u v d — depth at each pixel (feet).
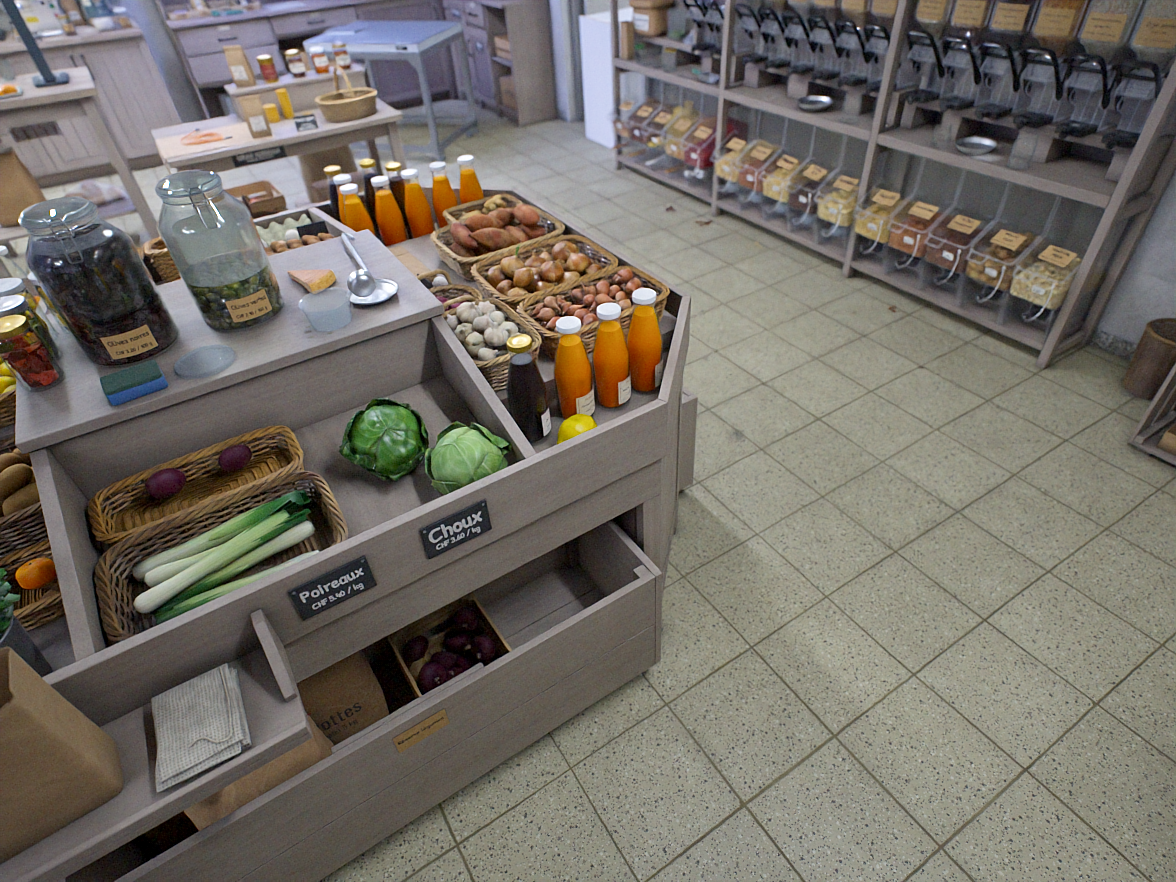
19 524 4.678
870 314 10.612
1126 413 8.536
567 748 5.733
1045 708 5.788
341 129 11.184
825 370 9.571
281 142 10.826
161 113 17.283
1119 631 6.293
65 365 4.545
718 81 12.703
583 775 5.561
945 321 10.338
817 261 12.030
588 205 14.529
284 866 4.553
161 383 4.248
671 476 6.286
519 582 6.504
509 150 17.518
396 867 5.142
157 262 6.275
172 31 17.139
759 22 11.306
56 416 4.116
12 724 2.765
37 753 2.892
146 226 13.470
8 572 4.292
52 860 3.020
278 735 3.374
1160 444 7.841
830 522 7.450
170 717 3.449
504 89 19.044
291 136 10.868
